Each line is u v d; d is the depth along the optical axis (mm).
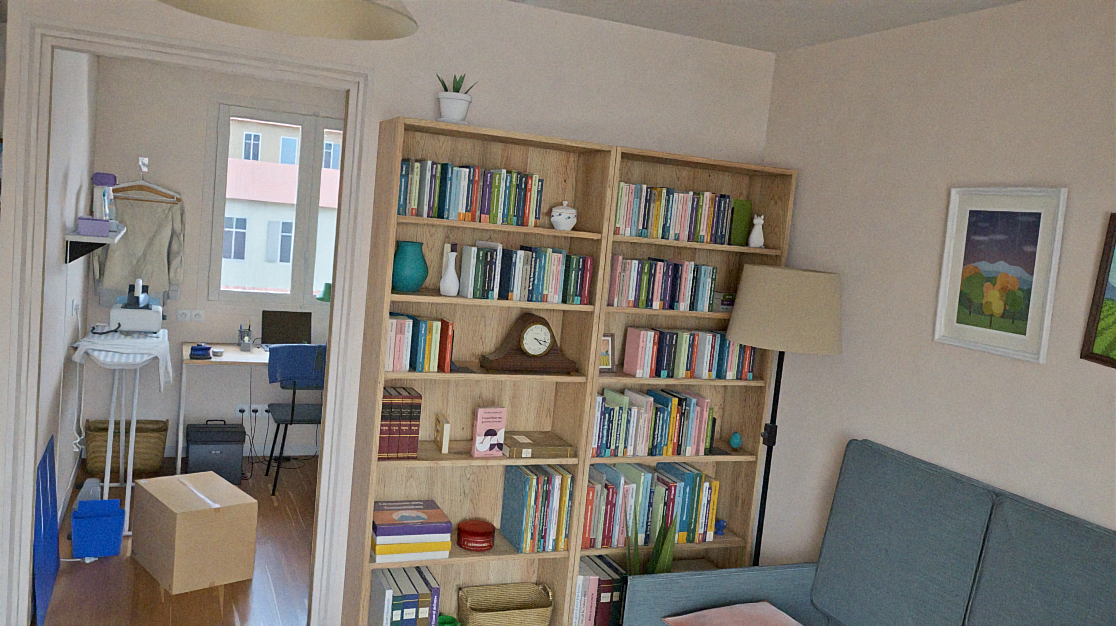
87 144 4843
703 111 3754
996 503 2602
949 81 2982
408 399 3143
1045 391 2603
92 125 5086
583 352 3407
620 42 3572
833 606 3079
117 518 4135
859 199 3340
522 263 3234
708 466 3964
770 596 3147
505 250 3284
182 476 4268
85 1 2856
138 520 4117
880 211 3239
